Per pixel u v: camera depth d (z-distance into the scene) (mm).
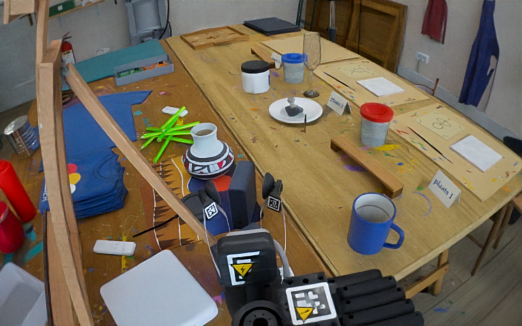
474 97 2243
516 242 1362
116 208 709
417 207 666
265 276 303
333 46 1497
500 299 1131
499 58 1902
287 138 897
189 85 1218
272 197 453
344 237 621
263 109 1031
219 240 301
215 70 1322
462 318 1109
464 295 1195
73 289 345
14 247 591
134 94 1189
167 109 1055
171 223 671
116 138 380
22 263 579
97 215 697
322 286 224
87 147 919
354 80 1170
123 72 1405
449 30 2277
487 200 658
